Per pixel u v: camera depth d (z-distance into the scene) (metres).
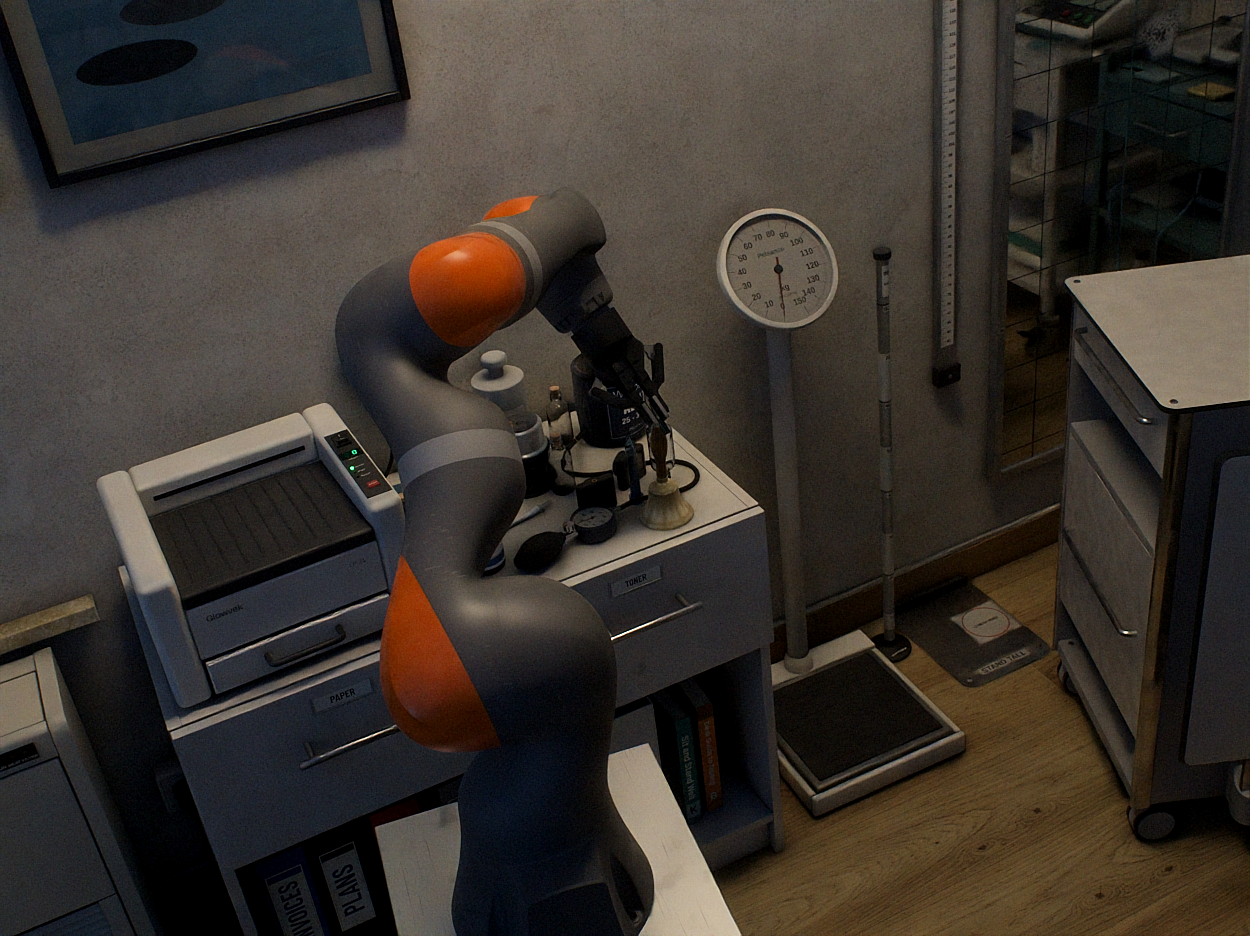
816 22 2.320
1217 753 2.166
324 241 2.104
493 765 1.529
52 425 2.040
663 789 1.779
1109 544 2.319
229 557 1.851
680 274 2.413
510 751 1.521
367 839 2.361
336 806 1.969
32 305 1.955
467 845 1.548
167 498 1.984
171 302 2.041
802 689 2.745
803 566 2.847
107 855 2.105
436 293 1.530
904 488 2.881
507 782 1.501
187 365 2.092
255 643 1.848
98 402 2.056
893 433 2.800
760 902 2.390
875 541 2.910
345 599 1.886
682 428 2.558
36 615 2.142
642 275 2.379
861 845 2.471
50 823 2.039
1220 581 1.994
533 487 2.187
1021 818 2.481
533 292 1.761
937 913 2.328
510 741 1.430
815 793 2.523
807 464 2.733
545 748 1.465
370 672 1.897
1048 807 2.495
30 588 2.132
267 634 1.852
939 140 2.521
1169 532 2.063
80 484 2.097
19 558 2.104
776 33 2.295
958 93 2.495
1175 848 2.385
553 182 2.231
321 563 1.845
